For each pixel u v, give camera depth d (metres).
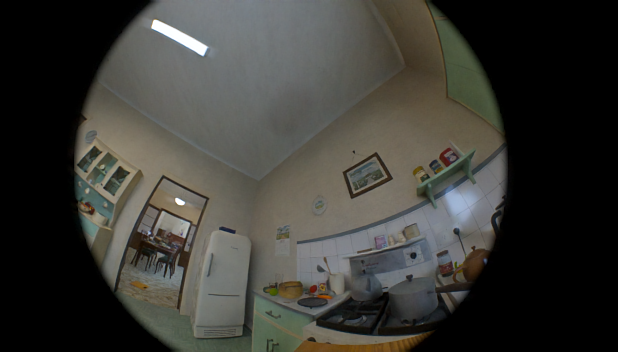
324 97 1.617
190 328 0.456
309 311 0.361
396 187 0.755
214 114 1.789
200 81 1.335
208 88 1.441
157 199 3.625
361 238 0.781
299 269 1.018
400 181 0.746
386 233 0.657
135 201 0.986
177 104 1.538
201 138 2.154
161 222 6.596
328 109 1.758
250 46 1.079
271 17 0.814
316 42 1.050
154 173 1.393
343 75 1.344
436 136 0.585
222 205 2.134
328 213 1.153
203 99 1.562
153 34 0.544
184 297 0.822
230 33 0.911
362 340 0.124
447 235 0.320
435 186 0.509
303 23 0.875
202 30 0.792
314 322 0.286
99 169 0.514
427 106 0.694
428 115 0.675
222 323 0.629
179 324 0.429
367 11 0.628
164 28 0.535
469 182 0.302
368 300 0.365
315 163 1.704
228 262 1.167
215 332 0.516
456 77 0.299
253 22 0.845
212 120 1.872
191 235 4.024
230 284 1.010
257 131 2.090
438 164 0.468
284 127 2.033
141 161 1.254
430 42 0.390
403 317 0.124
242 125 1.988
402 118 0.906
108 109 0.749
